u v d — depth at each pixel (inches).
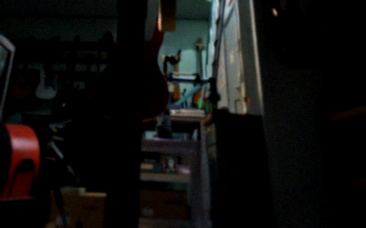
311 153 95.33
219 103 164.69
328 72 102.98
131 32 60.35
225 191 95.05
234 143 99.21
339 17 104.50
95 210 112.84
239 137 99.74
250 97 119.43
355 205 90.91
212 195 104.46
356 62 103.81
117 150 53.45
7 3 249.15
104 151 134.85
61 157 200.47
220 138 99.80
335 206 90.91
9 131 117.91
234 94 134.18
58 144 227.23
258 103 118.63
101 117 139.45
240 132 100.21
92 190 130.27
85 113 232.77
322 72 103.03
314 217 90.17
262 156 97.82
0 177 121.07
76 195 114.40
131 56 58.76
